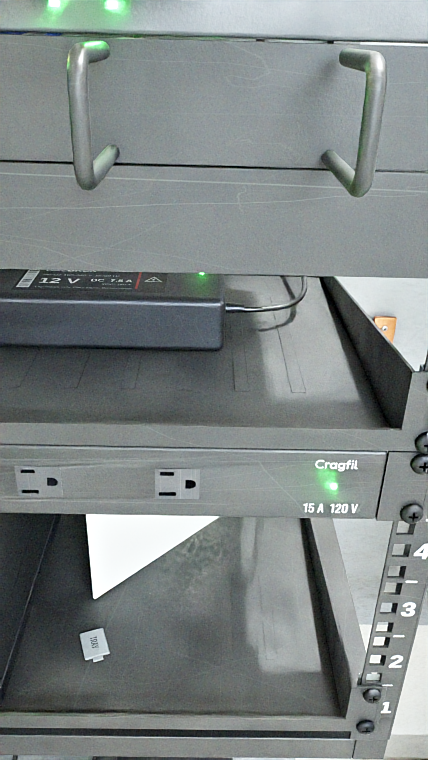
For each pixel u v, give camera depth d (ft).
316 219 0.874
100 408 1.129
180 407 1.139
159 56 0.779
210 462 1.063
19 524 1.506
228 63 0.783
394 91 0.799
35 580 1.666
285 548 1.882
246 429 1.033
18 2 0.752
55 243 0.888
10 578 1.443
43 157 0.834
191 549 1.867
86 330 1.306
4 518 1.390
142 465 1.065
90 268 0.905
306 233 0.883
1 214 0.869
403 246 0.892
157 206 0.865
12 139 0.823
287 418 1.115
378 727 1.409
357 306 1.351
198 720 1.382
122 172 0.843
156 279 1.367
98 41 0.705
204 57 0.780
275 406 1.150
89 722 1.384
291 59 0.782
